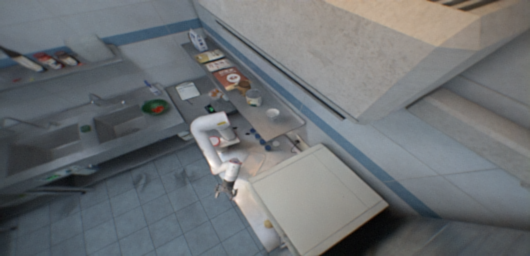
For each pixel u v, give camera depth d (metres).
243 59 1.239
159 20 1.392
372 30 0.232
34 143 1.675
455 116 0.322
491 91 0.310
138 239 1.793
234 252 1.729
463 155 0.415
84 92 1.603
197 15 1.493
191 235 1.814
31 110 1.521
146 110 1.737
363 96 0.313
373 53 0.250
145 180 2.154
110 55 1.339
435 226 0.543
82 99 1.651
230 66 1.377
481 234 0.427
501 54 0.275
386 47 0.231
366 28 0.237
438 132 0.430
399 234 0.600
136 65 1.615
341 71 0.319
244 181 1.363
